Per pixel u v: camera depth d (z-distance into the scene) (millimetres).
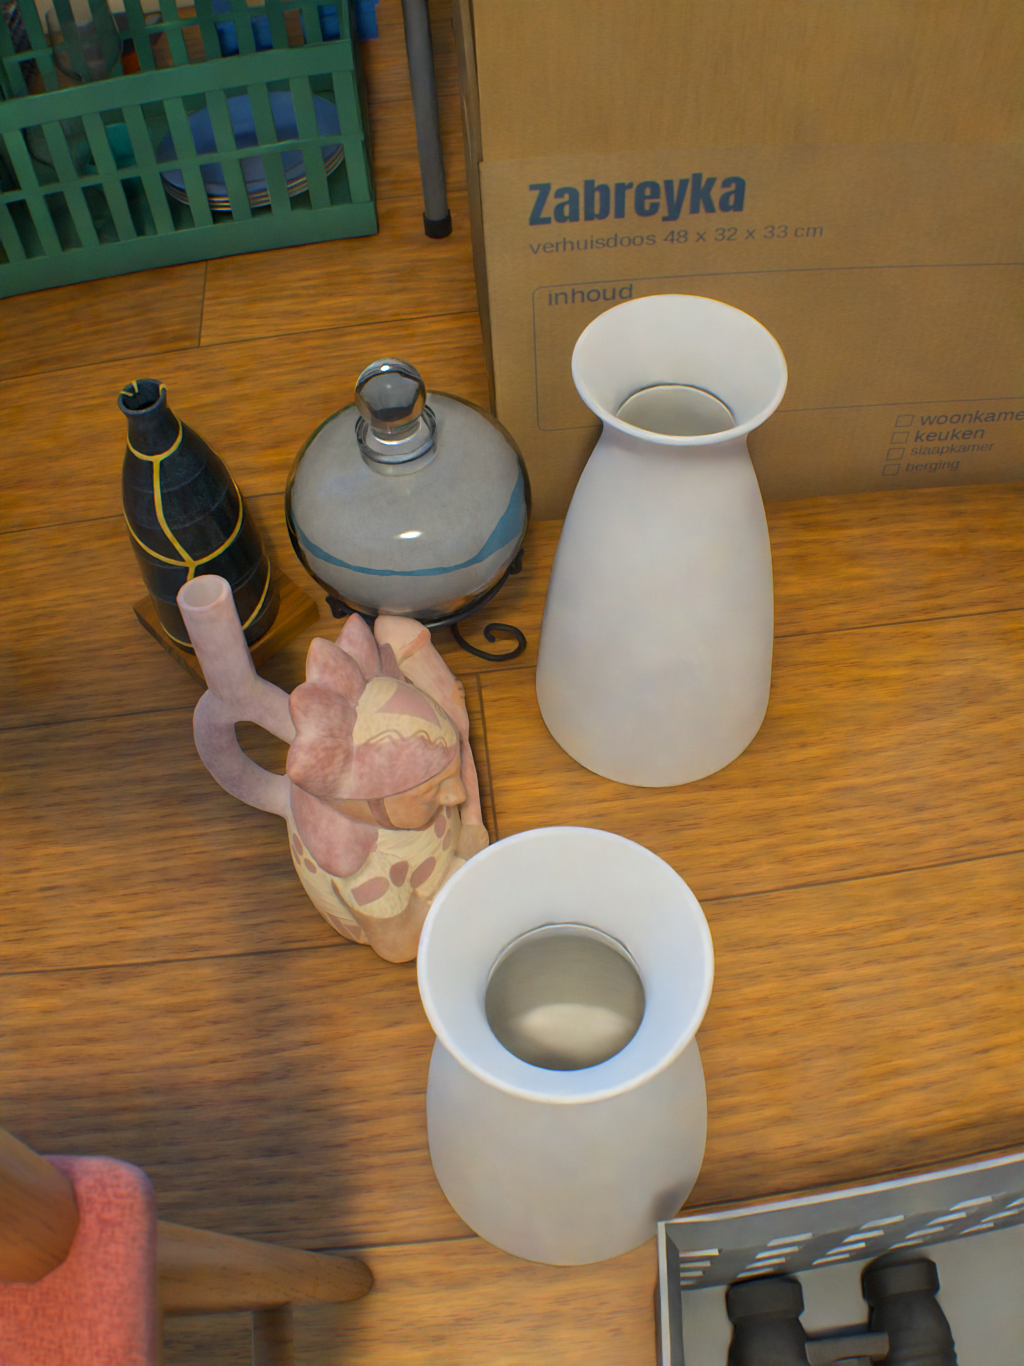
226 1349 643
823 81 643
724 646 730
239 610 841
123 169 1045
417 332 1081
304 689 638
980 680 868
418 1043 743
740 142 681
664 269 761
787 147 686
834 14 601
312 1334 648
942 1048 726
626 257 750
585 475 696
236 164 1062
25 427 1042
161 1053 742
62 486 1001
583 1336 644
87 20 1452
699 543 668
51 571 952
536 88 636
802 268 768
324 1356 641
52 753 861
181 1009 757
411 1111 720
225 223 1115
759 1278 653
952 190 718
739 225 735
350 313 1099
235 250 1143
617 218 724
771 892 788
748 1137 704
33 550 964
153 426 719
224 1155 706
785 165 698
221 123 1022
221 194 1143
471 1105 523
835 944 767
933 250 760
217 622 608
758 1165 694
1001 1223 631
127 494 759
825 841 806
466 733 742
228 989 764
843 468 938
